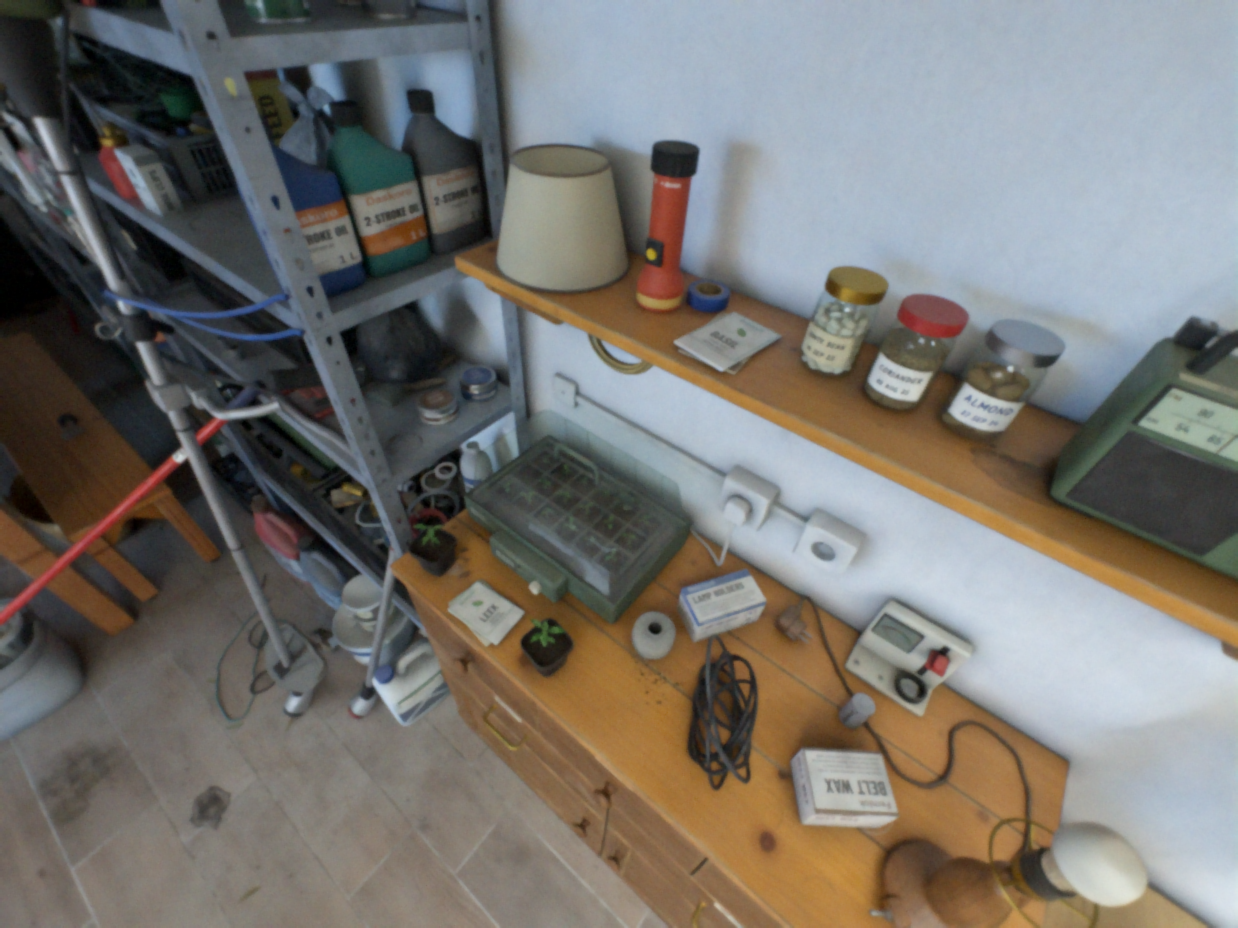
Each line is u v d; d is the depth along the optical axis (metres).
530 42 0.733
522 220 0.673
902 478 0.511
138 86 1.063
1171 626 0.624
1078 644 0.710
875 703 0.867
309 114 0.808
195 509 2.155
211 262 0.863
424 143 0.796
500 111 0.830
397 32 0.653
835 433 0.534
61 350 2.844
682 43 0.613
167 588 1.903
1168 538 0.432
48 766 1.499
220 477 2.146
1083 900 0.829
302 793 1.486
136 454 1.782
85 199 0.744
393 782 1.517
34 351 2.145
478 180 0.893
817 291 0.671
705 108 0.636
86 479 1.695
